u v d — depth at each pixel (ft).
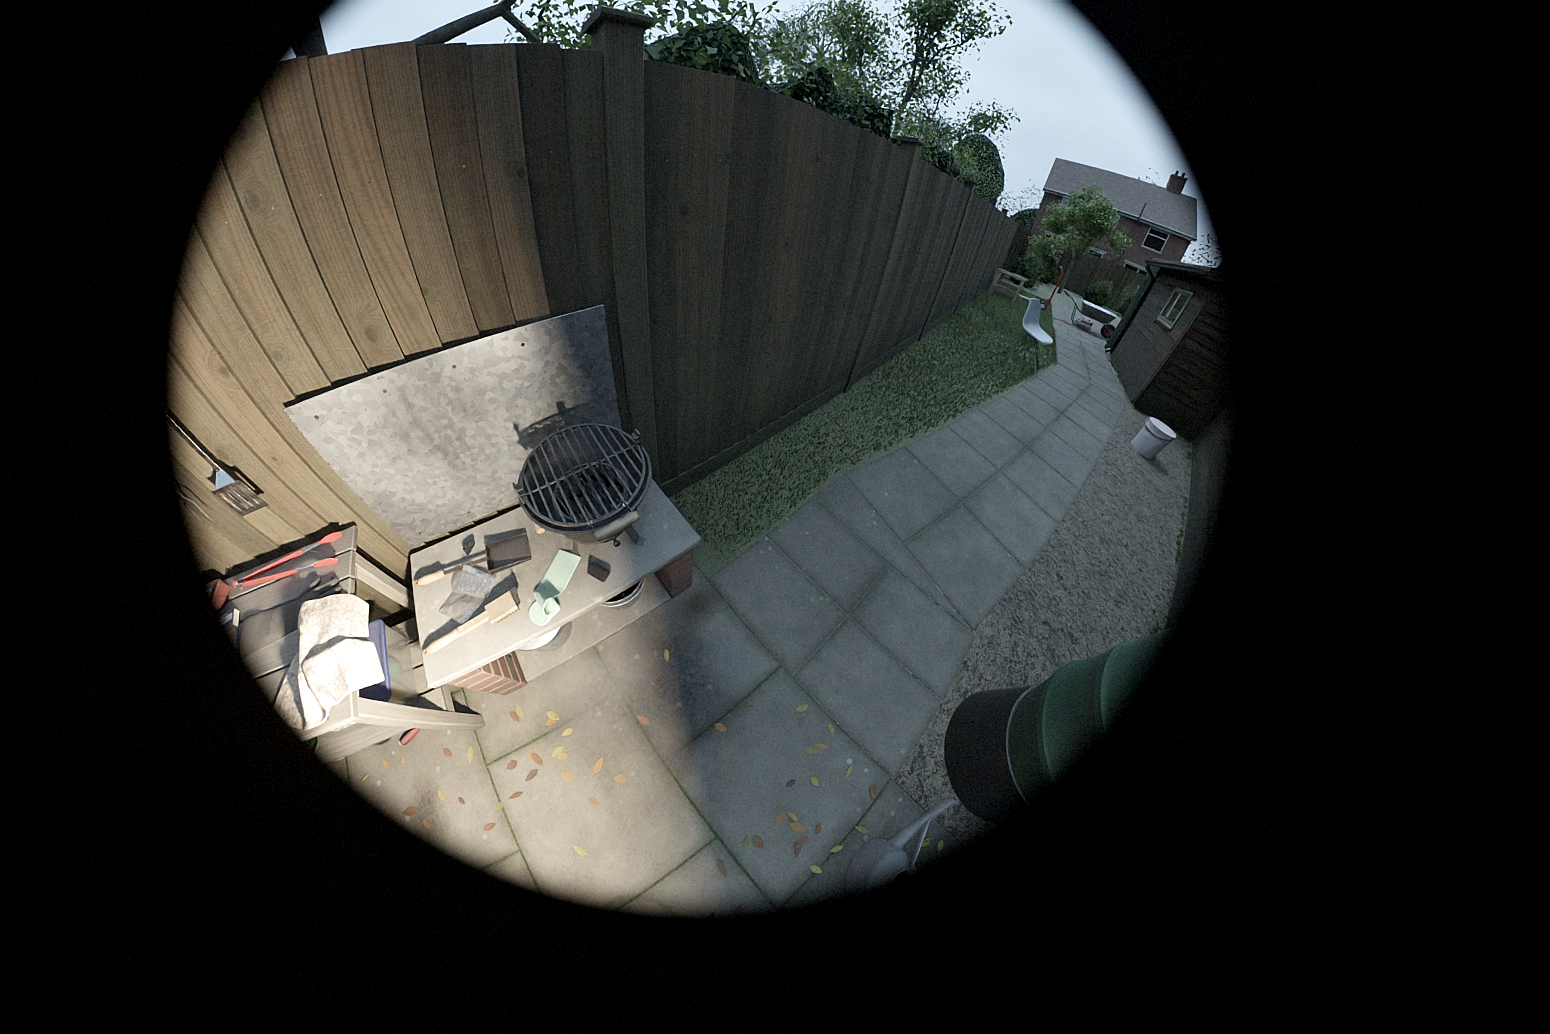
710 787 2.203
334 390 1.666
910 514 5.192
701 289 3.613
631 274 2.877
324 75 0.869
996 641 3.191
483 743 2.262
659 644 3.534
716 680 3.191
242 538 1.436
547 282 2.518
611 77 1.821
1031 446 6.577
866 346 7.826
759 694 3.048
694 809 2.014
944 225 7.635
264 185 0.927
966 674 2.924
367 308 1.678
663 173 2.589
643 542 3.153
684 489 5.573
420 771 1.822
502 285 2.259
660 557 3.037
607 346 3.112
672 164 2.575
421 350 2.081
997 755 1.661
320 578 1.652
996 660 2.977
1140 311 10.367
